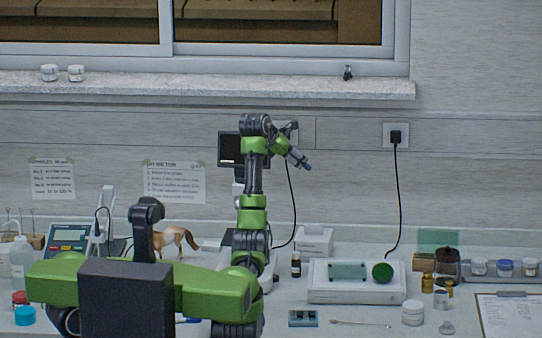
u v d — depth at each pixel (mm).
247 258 3867
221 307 3453
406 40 4610
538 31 4510
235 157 4374
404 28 4596
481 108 4619
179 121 4691
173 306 3481
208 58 4701
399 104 4642
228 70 4706
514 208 4731
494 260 4596
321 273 4449
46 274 3543
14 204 4908
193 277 3515
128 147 4741
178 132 4705
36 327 4250
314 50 4686
